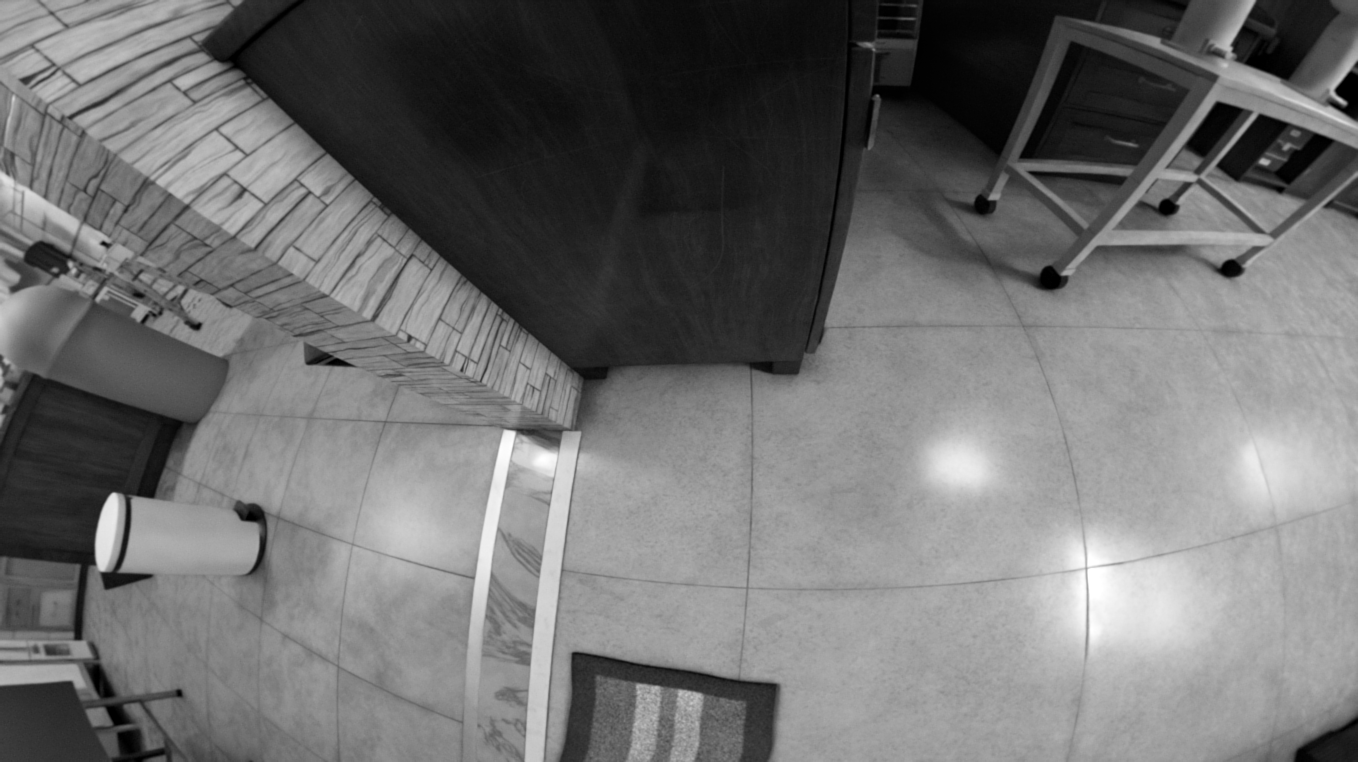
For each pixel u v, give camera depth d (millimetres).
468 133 243
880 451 606
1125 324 567
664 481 670
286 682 576
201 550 622
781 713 427
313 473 881
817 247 366
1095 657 320
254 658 623
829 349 720
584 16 151
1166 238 435
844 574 524
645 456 701
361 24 133
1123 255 637
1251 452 348
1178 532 362
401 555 704
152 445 1143
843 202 302
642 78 199
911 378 652
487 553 666
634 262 417
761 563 565
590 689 496
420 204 322
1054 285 629
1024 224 754
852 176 271
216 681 592
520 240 383
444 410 866
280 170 207
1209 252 553
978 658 393
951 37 810
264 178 196
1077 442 508
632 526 642
